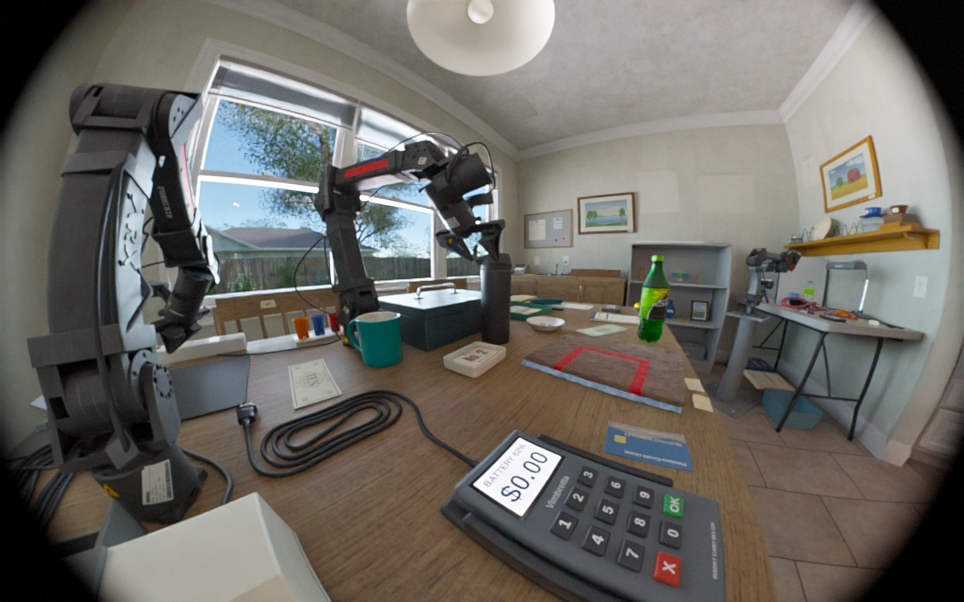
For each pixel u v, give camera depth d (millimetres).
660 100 1130
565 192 2218
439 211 345
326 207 362
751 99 719
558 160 2188
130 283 63
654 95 1097
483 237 360
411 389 277
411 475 138
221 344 306
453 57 481
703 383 1156
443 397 261
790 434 470
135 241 67
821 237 595
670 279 1667
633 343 429
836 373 463
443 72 1124
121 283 54
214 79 365
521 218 2622
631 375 266
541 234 2478
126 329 52
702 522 52
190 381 187
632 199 1781
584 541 61
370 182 370
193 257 201
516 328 587
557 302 836
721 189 1251
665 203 1606
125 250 57
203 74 316
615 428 183
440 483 132
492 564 69
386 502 109
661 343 413
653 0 372
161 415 60
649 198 1690
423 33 371
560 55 918
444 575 62
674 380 234
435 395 265
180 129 79
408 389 276
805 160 632
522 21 357
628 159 1724
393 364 348
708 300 1459
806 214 759
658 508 70
